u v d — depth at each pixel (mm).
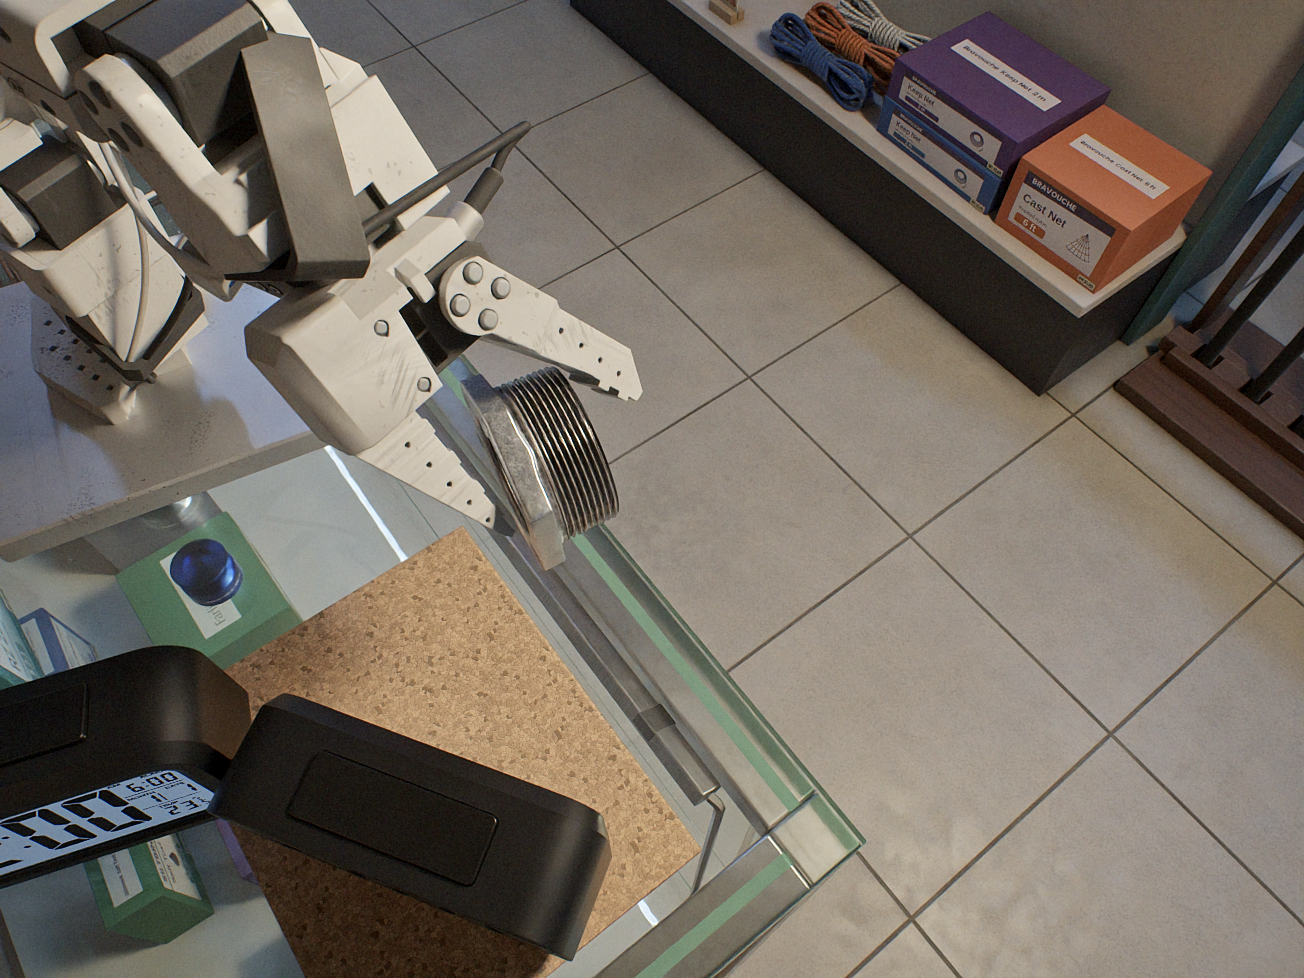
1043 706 1357
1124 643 1409
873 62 1688
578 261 1811
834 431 1607
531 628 424
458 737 397
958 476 1562
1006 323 1619
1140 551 1491
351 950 355
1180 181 1385
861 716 1347
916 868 1240
